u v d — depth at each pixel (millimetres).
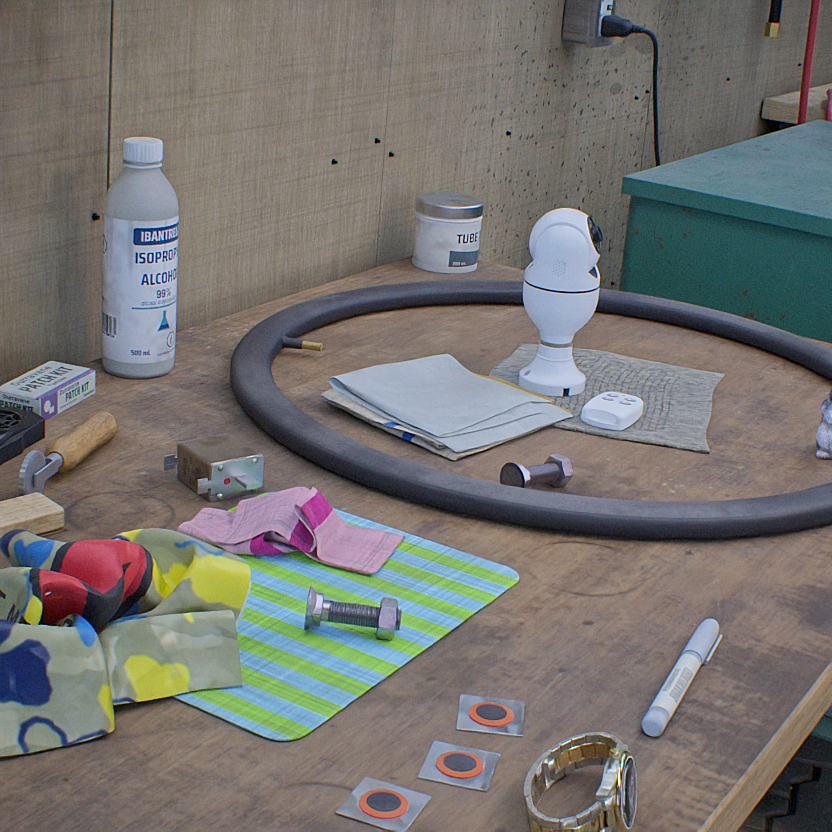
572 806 767
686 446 1256
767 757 833
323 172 1638
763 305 1855
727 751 826
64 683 778
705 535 1082
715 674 907
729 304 1879
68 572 833
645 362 1461
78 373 1249
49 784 746
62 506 1056
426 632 925
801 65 2954
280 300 1568
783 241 1818
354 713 835
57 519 1012
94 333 1389
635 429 1286
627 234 1931
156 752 782
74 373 1248
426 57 1754
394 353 1434
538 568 1025
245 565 878
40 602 789
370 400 1252
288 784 766
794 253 1815
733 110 2682
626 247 1936
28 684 772
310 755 792
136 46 1333
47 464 1078
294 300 1572
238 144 1498
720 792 788
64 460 1087
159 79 1371
